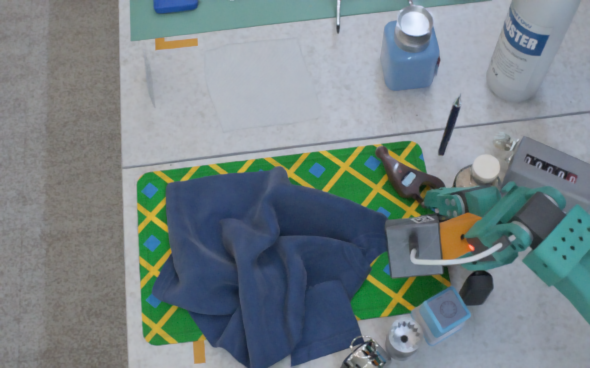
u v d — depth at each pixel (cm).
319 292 77.2
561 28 75.7
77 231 171.3
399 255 58.5
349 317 77.1
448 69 90.7
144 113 88.8
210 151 86.5
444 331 70.8
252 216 81.8
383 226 81.1
